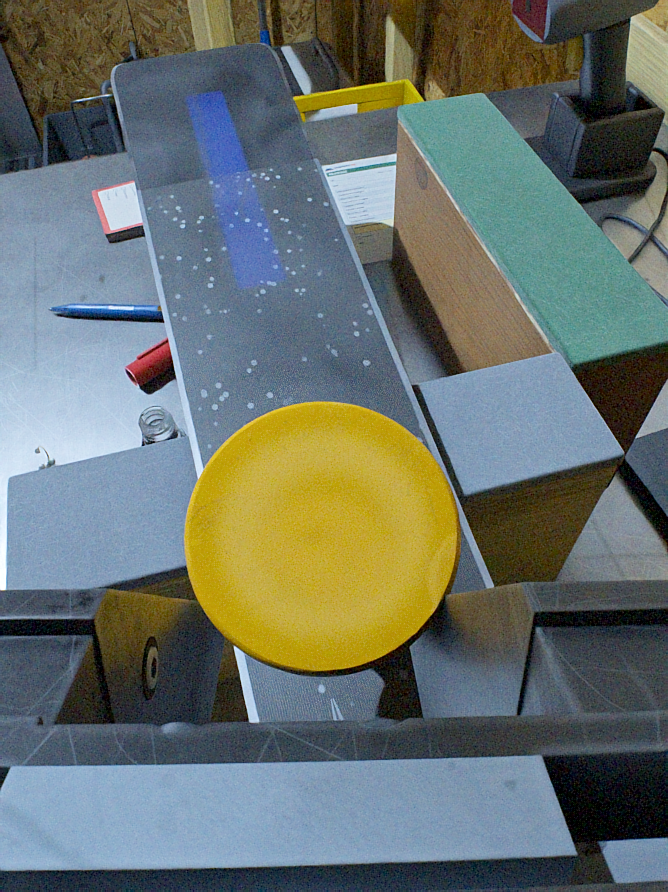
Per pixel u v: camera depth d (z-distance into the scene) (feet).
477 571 0.730
